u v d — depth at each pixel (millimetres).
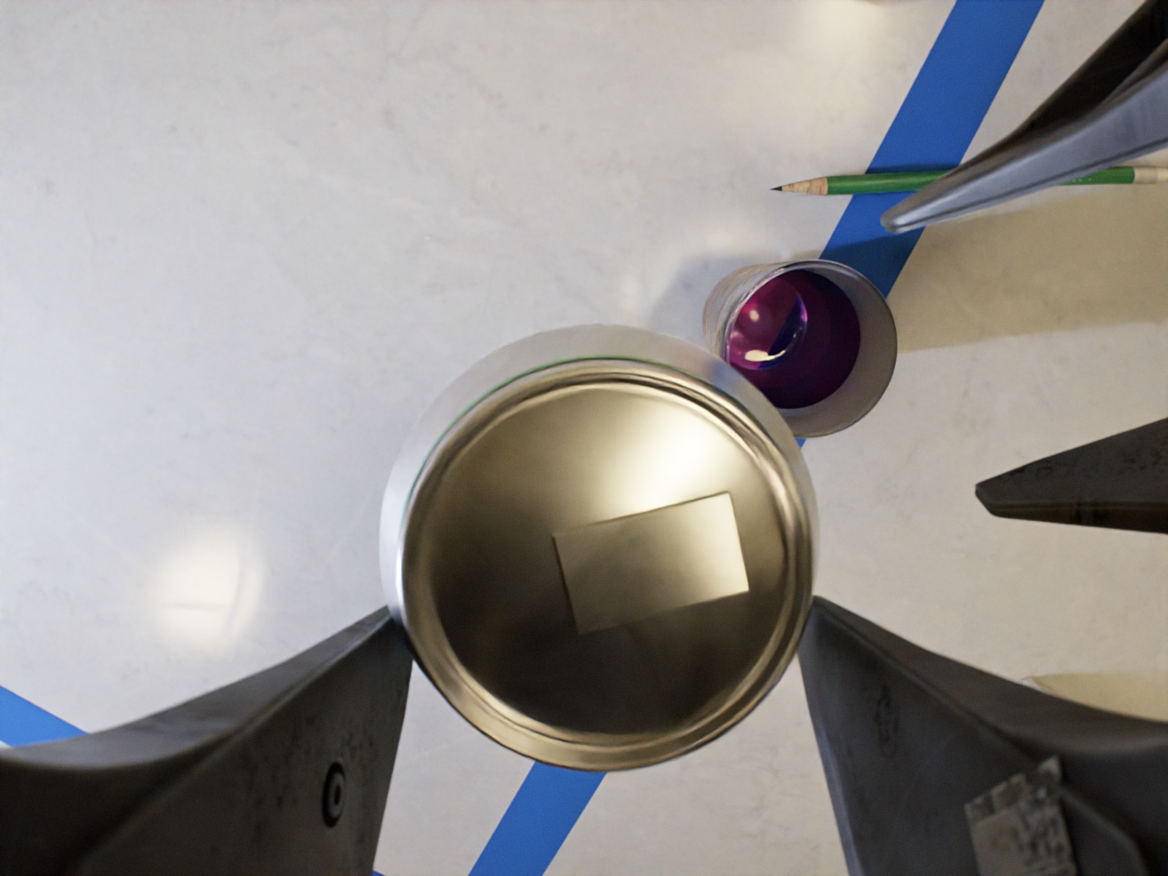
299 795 93
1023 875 67
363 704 117
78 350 345
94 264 337
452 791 397
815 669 133
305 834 95
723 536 114
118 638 378
